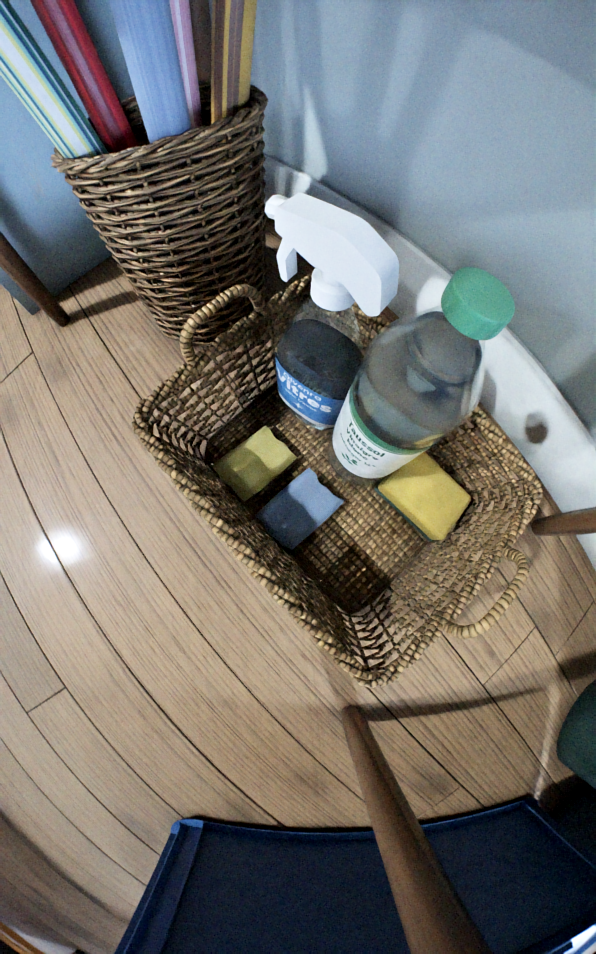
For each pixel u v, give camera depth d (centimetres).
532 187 17.0
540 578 36.1
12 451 42.8
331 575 37.0
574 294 21.0
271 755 32.9
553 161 13.3
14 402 44.6
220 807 30.8
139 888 25.0
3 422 44.0
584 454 29.5
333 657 24.6
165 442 32.9
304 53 19.1
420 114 19.0
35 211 33.1
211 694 35.0
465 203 24.2
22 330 47.8
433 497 34.3
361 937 9.8
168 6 5.7
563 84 6.6
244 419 41.1
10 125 18.9
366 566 37.0
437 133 19.7
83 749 32.8
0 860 22.7
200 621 37.0
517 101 11.1
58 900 20.6
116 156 15.4
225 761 32.8
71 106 12.1
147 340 45.5
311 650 35.9
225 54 12.6
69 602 37.8
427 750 32.0
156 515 39.9
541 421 33.4
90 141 15.9
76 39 8.6
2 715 33.5
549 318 25.4
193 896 16.0
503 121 13.8
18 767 31.2
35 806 29.2
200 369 31.6
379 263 16.2
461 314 12.3
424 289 36.9
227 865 22.1
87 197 19.8
